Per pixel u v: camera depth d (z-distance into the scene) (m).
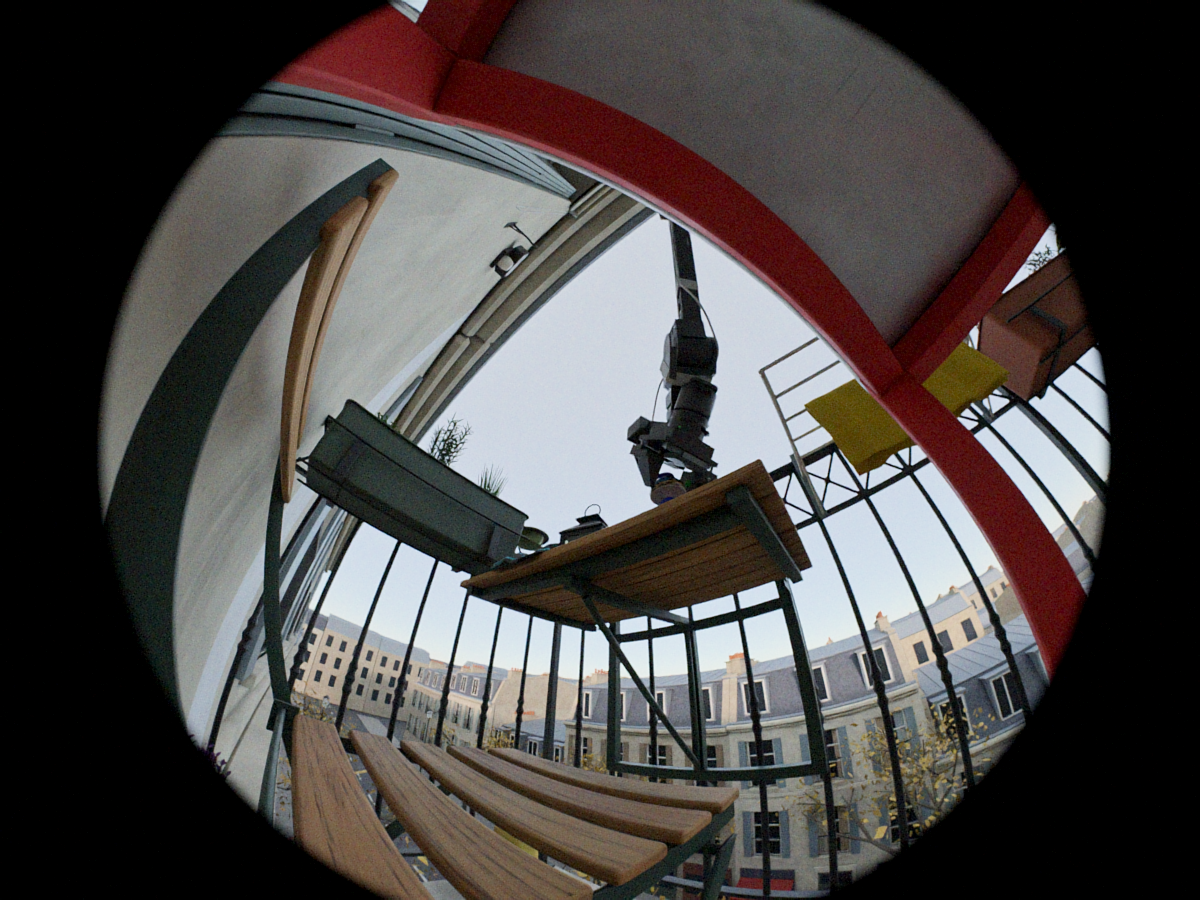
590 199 1.348
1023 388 0.229
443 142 0.224
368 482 0.448
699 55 0.062
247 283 0.050
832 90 0.059
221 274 0.088
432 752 0.198
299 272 0.174
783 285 0.124
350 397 0.654
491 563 0.604
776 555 0.340
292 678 0.271
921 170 0.073
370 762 0.121
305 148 0.078
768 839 0.194
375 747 0.155
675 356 0.418
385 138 0.141
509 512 0.684
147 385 0.061
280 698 0.143
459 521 0.571
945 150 0.055
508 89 0.064
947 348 0.129
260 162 0.057
